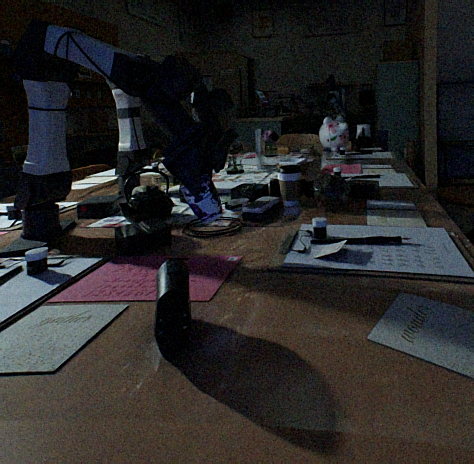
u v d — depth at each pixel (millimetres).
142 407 393
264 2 7867
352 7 7604
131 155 1257
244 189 1158
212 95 1169
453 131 4651
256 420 368
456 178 4652
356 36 7630
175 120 718
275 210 1027
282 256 717
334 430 355
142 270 695
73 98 4528
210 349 468
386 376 415
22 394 430
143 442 357
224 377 422
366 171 1583
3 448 371
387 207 1032
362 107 7708
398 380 410
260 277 643
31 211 884
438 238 784
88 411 396
